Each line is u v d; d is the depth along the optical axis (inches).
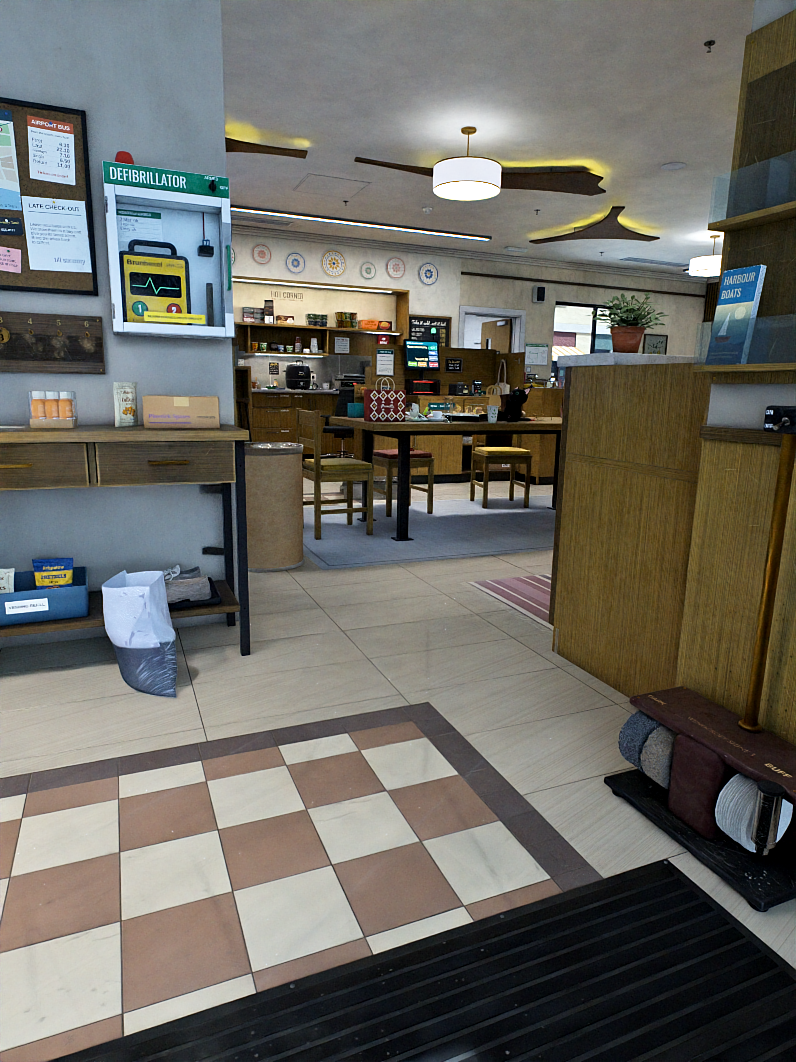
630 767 70.55
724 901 52.10
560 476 96.80
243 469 91.87
